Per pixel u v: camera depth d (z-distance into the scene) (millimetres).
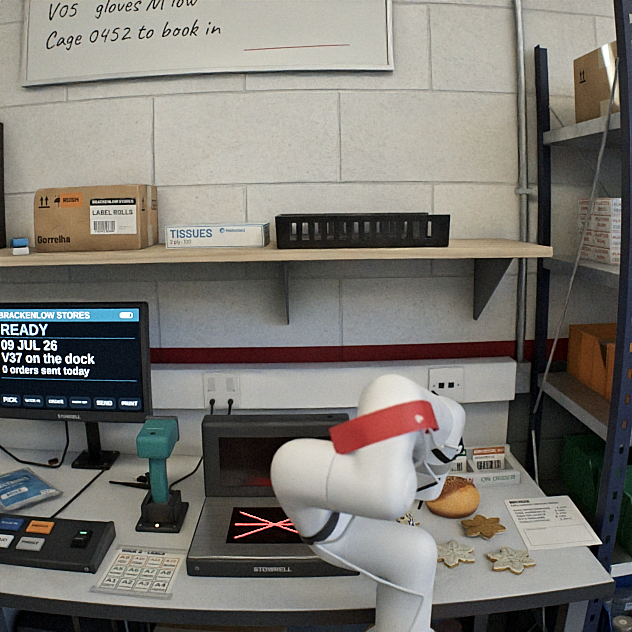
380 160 1465
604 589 899
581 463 1399
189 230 1273
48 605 883
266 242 1312
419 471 869
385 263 1494
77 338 1298
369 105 1449
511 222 1488
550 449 1562
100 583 940
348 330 1512
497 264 1307
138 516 1189
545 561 987
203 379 1450
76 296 1489
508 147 1467
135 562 1015
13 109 1430
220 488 1209
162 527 1127
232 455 1207
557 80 1449
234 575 978
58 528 1061
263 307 1501
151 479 1154
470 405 1518
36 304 1298
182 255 1173
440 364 1468
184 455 1519
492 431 1528
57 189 1235
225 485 1208
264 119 1449
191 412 1506
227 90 1439
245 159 1459
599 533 1090
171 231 1275
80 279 1484
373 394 677
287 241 1199
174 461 1479
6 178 1451
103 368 1300
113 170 1455
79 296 1489
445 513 1167
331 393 1466
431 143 1463
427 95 1449
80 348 1298
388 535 782
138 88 1433
